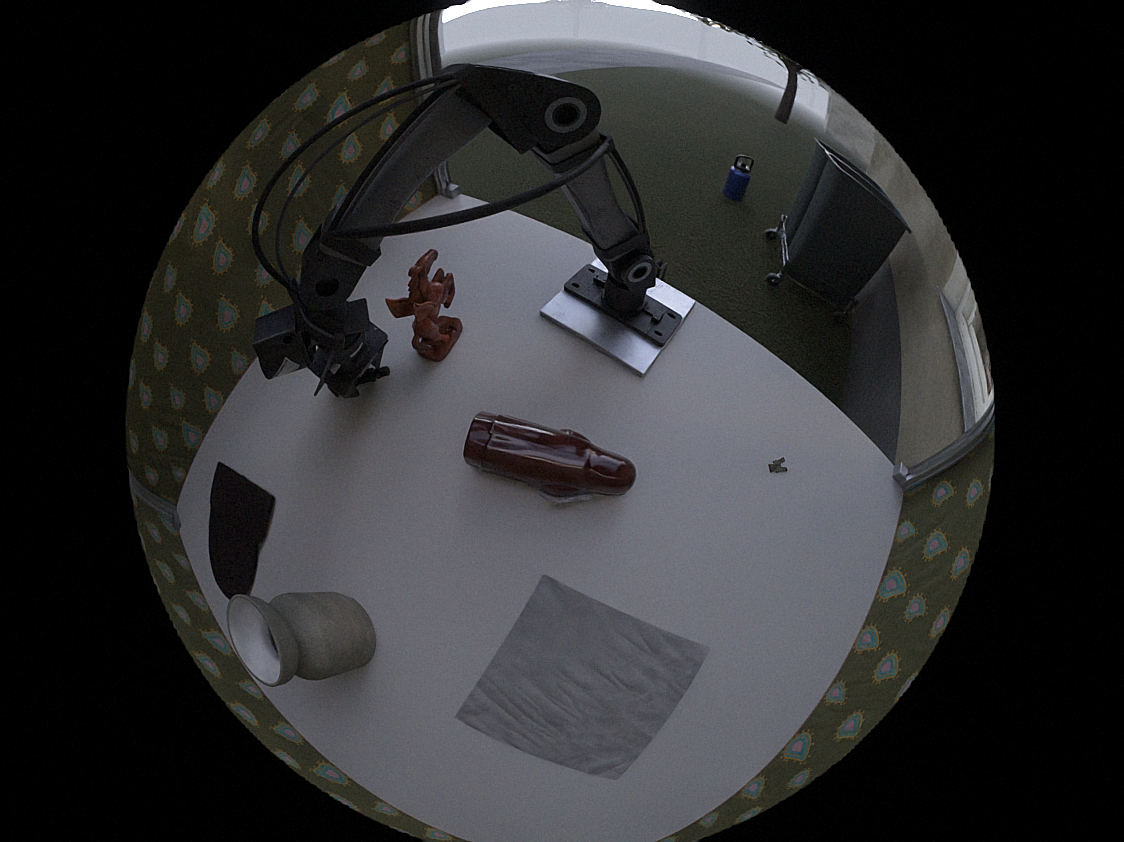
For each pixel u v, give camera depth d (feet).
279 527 1.402
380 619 1.283
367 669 1.180
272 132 0.749
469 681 1.202
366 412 1.644
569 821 0.843
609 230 1.200
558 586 1.370
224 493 1.360
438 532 1.444
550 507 1.495
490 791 0.942
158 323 0.744
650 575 1.389
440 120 0.573
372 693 1.132
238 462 1.517
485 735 1.095
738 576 1.375
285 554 1.353
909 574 1.033
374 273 2.014
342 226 0.691
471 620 1.309
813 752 0.668
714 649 1.252
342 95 0.968
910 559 1.096
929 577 0.816
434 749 1.037
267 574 1.298
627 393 1.693
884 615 1.056
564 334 1.812
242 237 1.165
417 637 1.266
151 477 0.973
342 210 0.644
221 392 1.602
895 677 0.559
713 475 1.549
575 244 2.081
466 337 1.804
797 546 1.412
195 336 1.180
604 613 1.328
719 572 1.385
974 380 1.221
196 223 0.677
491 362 1.748
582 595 1.357
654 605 1.341
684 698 1.167
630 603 1.346
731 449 1.595
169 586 0.691
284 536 1.387
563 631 1.299
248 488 1.391
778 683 1.147
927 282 2.216
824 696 1.045
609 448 1.593
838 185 2.770
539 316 1.854
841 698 0.892
